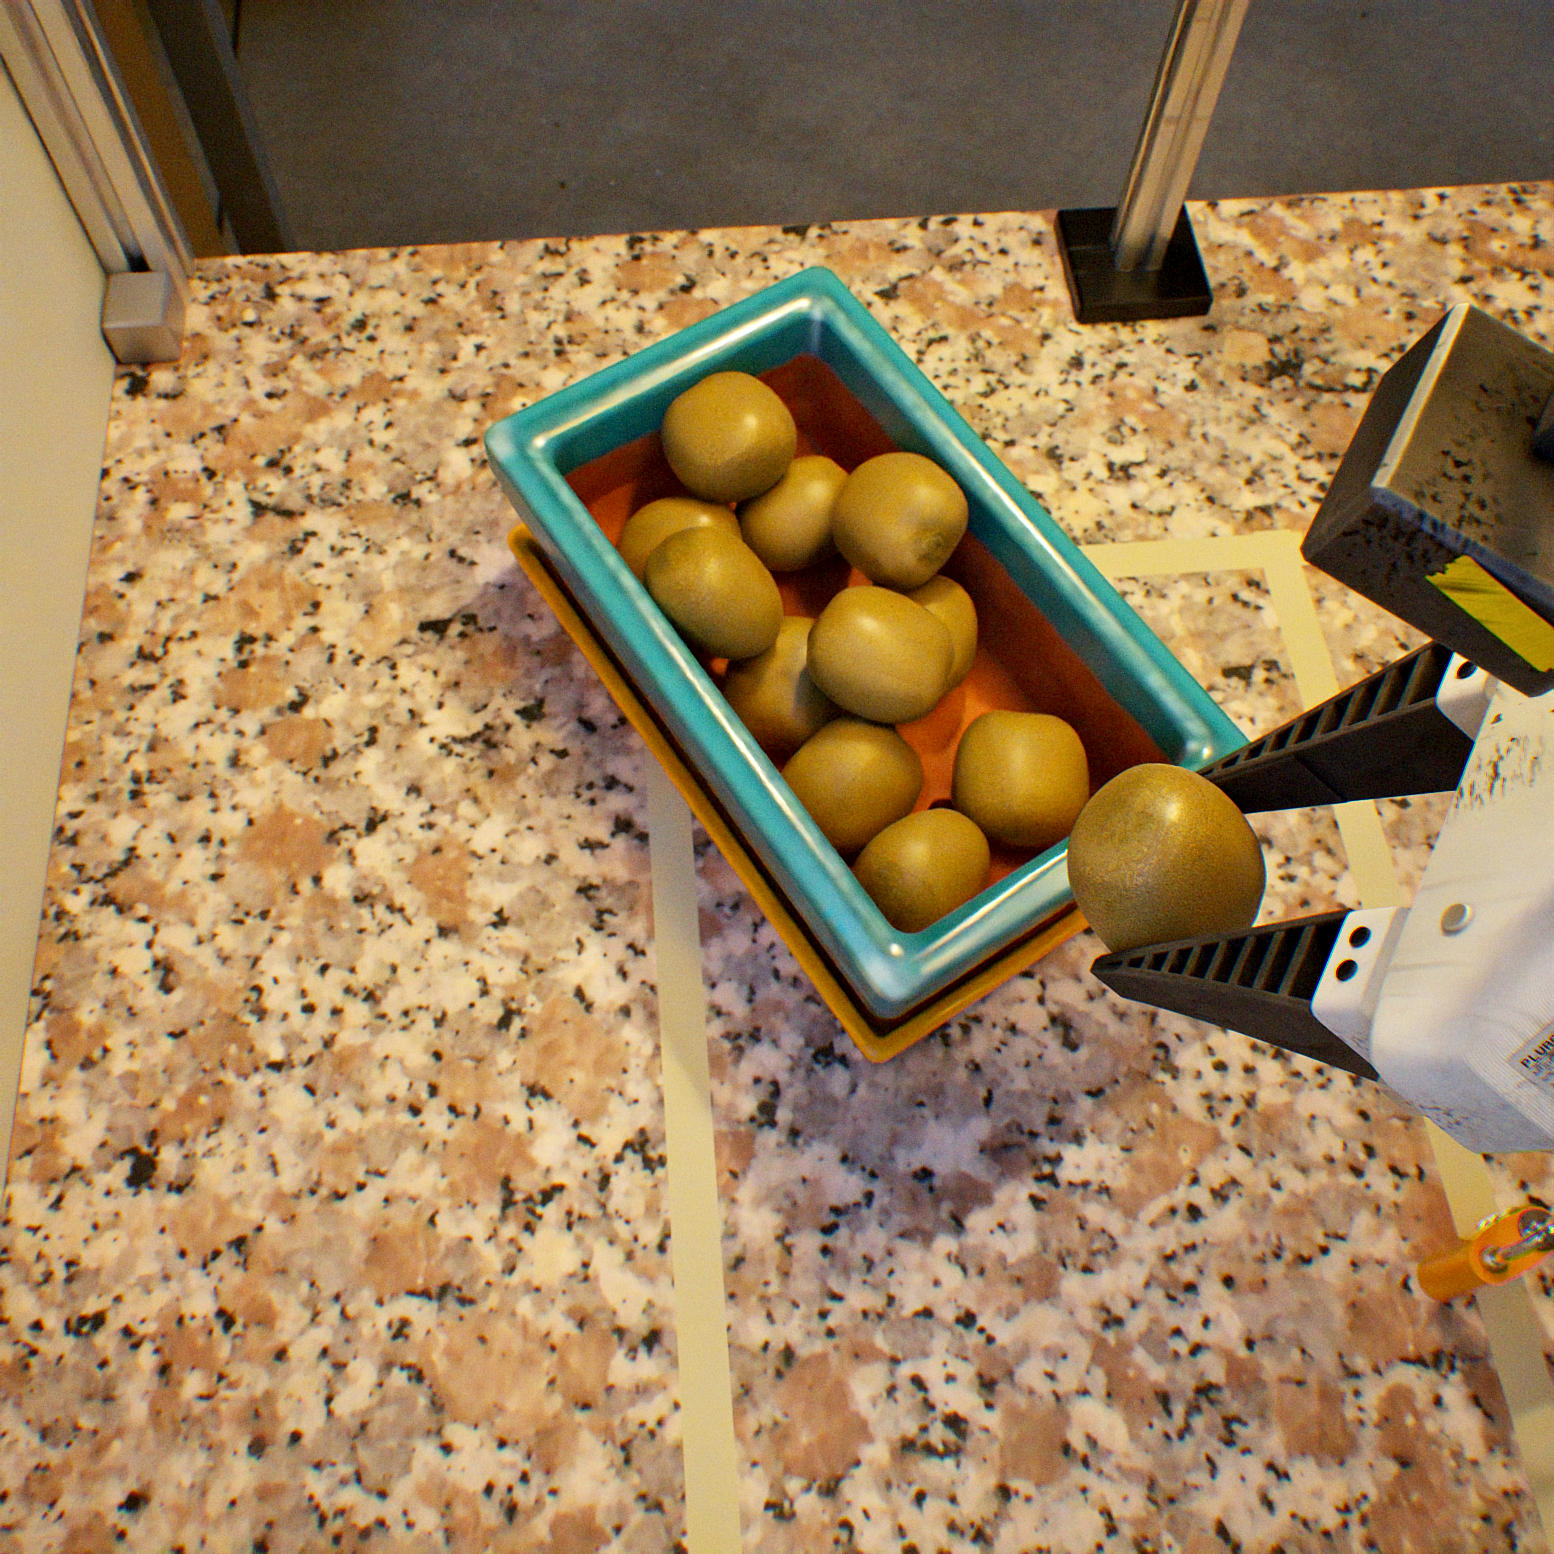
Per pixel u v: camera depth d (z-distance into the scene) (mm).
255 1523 495
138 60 1040
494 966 582
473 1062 565
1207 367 720
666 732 619
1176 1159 550
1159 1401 513
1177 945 360
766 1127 554
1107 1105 559
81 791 614
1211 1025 573
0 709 566
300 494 683
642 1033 570
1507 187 775
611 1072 563
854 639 541
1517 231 761
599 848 604
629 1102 558
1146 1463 504
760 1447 506
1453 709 332
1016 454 695
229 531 673
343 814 611
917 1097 560
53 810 608
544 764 621
